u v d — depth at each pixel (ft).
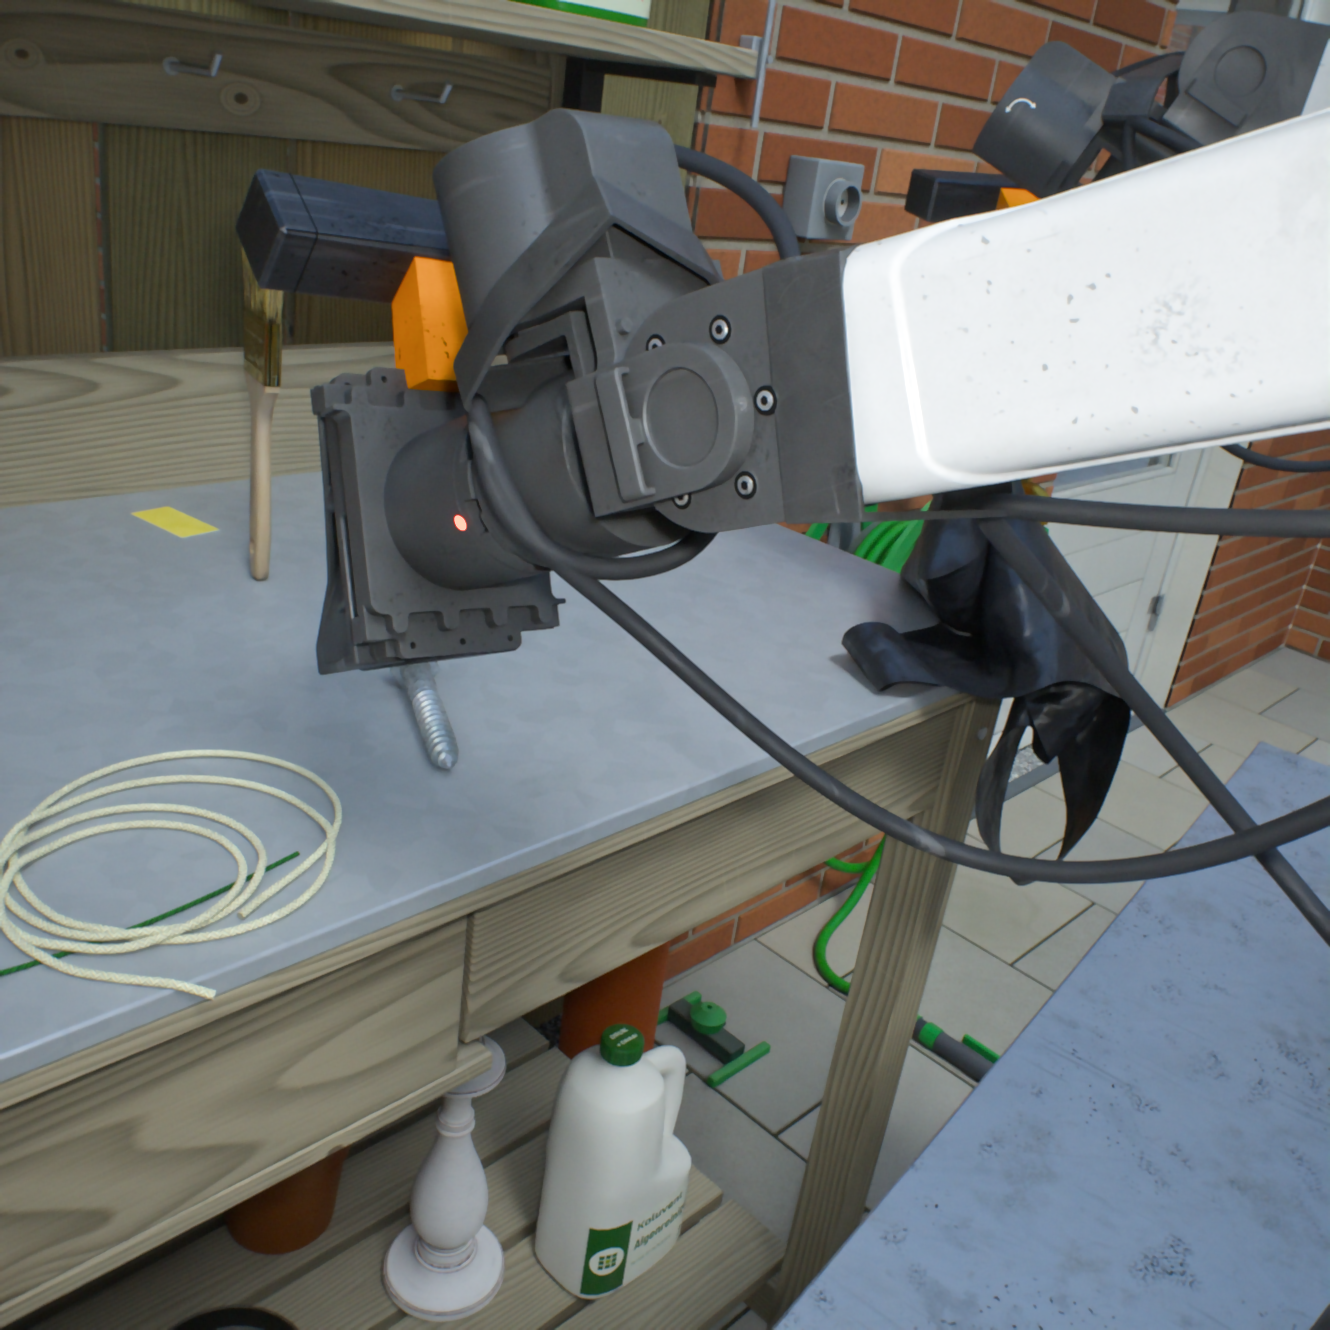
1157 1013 2.128
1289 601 11.517
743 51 3.076
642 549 1.189
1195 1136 1.862
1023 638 2.549
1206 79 2.012
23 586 2.435
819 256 0.878
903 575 2.984
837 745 2.375
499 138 1.115
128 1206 1.670
